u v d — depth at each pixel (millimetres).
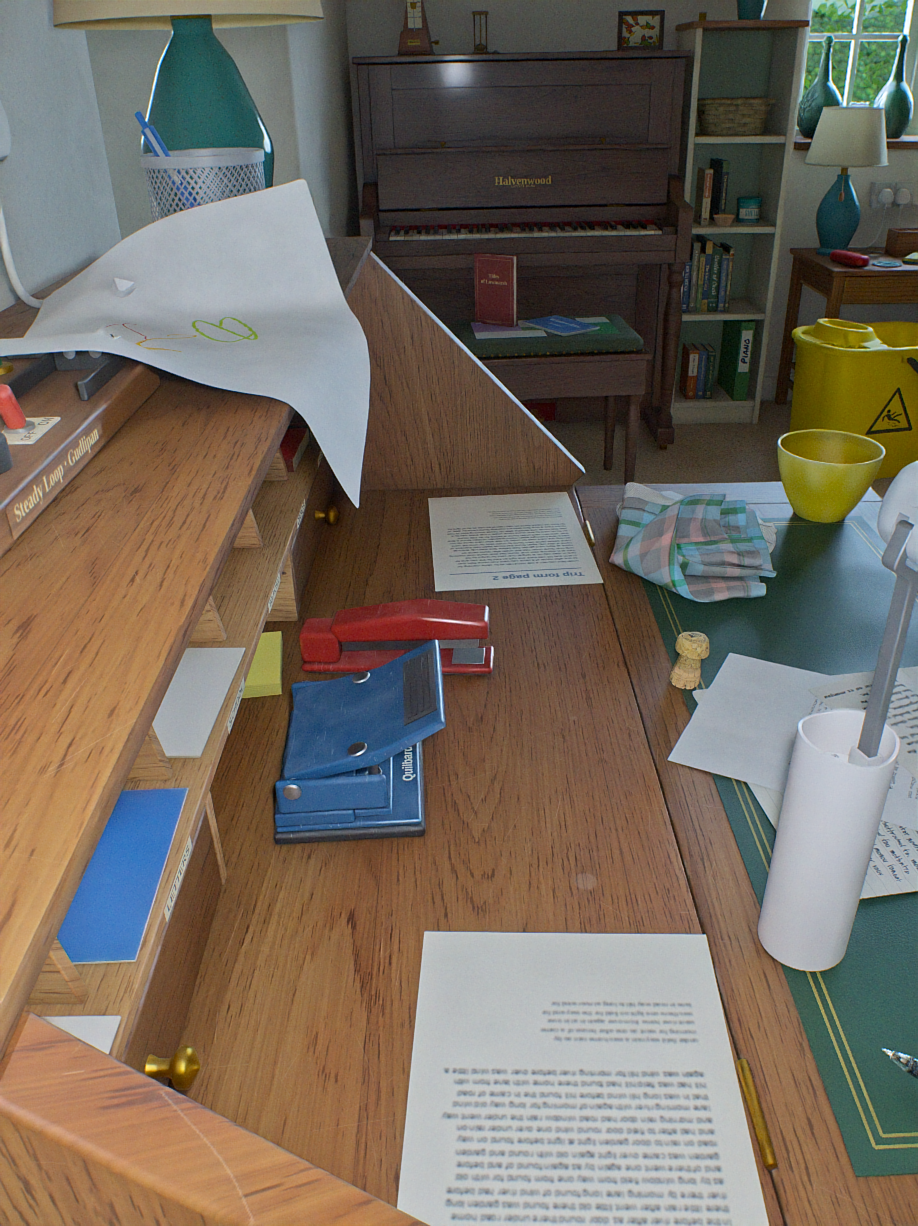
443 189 3032
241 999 474
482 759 636
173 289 651
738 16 3015
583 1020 458
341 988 479
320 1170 206
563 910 520
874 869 538
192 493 370
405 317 958
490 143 2999
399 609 713
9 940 179
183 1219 182
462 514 983
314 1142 408
